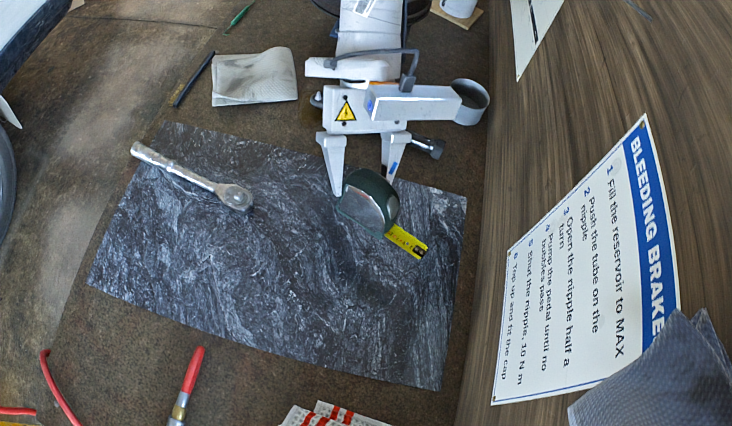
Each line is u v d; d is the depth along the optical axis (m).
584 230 0.363
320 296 0.599
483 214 0.703
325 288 0.606
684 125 0.235
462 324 0.619
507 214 0.588
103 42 1.925
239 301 0.573
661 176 0.258
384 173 0.521
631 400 0.182
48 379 0.426
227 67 0.768
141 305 0.537
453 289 0.641
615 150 0.333
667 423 0.151
